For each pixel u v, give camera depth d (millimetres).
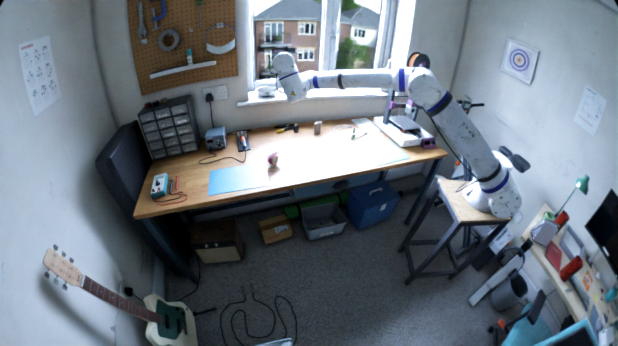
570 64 496
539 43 680
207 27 842
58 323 228
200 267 1352
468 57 1376
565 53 500
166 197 825
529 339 465
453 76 1607
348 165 1065
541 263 599
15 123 182
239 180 937
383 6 1234
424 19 1166
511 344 495
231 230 1288
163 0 634
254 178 952
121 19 603
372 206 1542
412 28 1201
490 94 1293
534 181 1039
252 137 1245
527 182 1106
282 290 1288
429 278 1342
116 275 706
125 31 660
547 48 633
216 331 1016
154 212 756
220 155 1089
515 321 573
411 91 637
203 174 961
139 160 892
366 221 1653
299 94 906
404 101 1623
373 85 850
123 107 911
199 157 1069
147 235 929
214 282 1279
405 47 1326
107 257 679
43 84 294
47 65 288
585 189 456
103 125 795
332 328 1097
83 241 533
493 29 1015
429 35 1268
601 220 357
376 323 1113
